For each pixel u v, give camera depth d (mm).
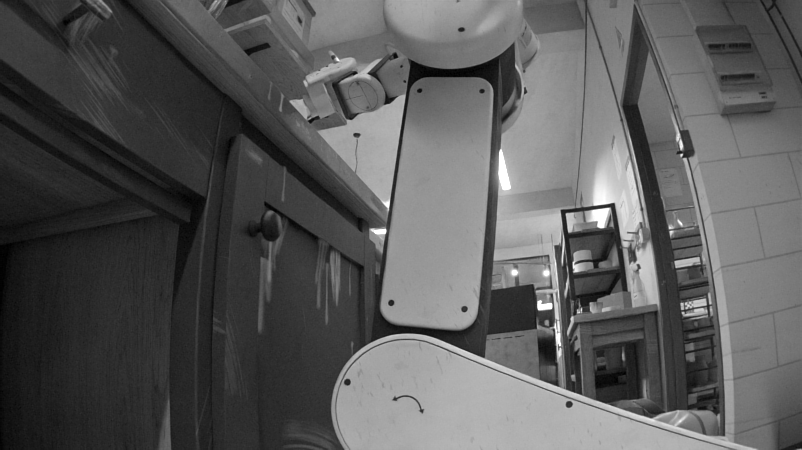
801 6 1282
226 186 500
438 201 473
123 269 518
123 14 353
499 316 3307
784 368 1207
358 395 382
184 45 435
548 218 8721
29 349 536
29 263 595
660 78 1834
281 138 632
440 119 504
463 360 377
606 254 4138
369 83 891
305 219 651
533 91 4934
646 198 2524
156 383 451
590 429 336
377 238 1219
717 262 1443
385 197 7554
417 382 378
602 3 2668
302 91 1737
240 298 476
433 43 477
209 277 460
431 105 513
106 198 488
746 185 1467
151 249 513
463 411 362
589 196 5226
